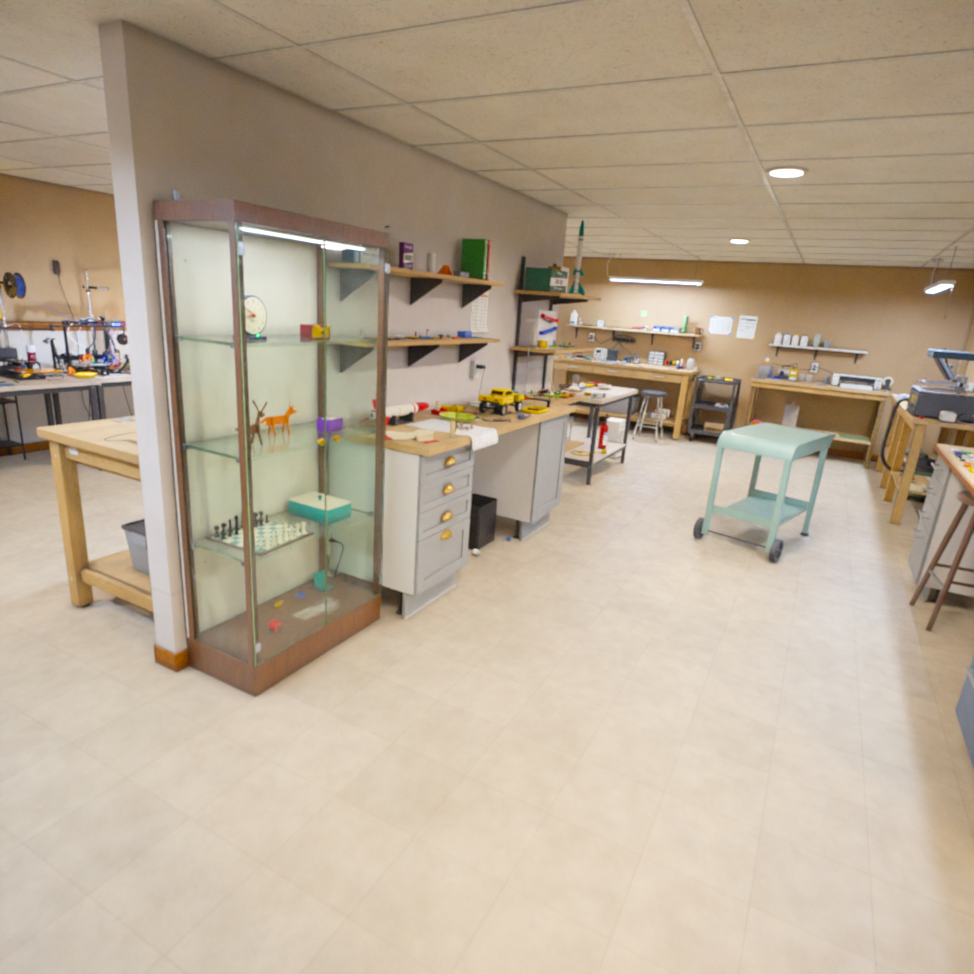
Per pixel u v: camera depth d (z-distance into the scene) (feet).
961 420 16.659
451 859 5.964
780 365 26.707
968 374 22.017
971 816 6.970
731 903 5.719
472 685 8.709
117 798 6.388
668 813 6.706
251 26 6.283
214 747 7.190
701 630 10.718
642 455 23.879
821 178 10.907
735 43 5.883
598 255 28.474
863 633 11.026
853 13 5.171
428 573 10.376
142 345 7.343
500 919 5.415
